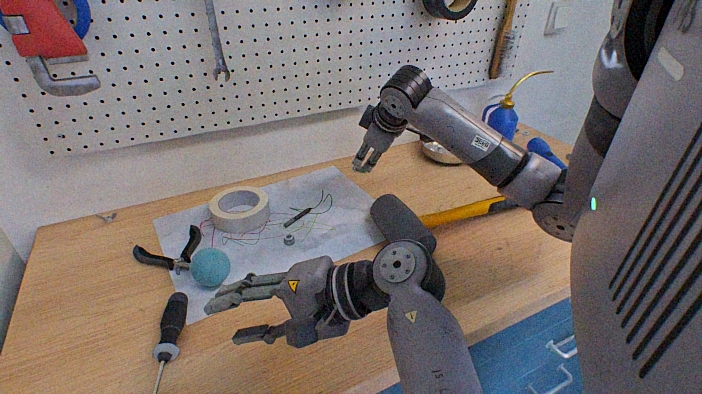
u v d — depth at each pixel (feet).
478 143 1.868
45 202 2.356
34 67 1.725
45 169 2.264
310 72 2.619
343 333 1.388
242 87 2.464
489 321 1.835
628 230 0.592
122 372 1.604
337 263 2.155
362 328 1.795
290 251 2.231
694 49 0.515
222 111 2.486
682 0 0.610
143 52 2.120
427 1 2.546
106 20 1.974
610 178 0.733
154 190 2.627
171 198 2.680
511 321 1.939
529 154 1.919
